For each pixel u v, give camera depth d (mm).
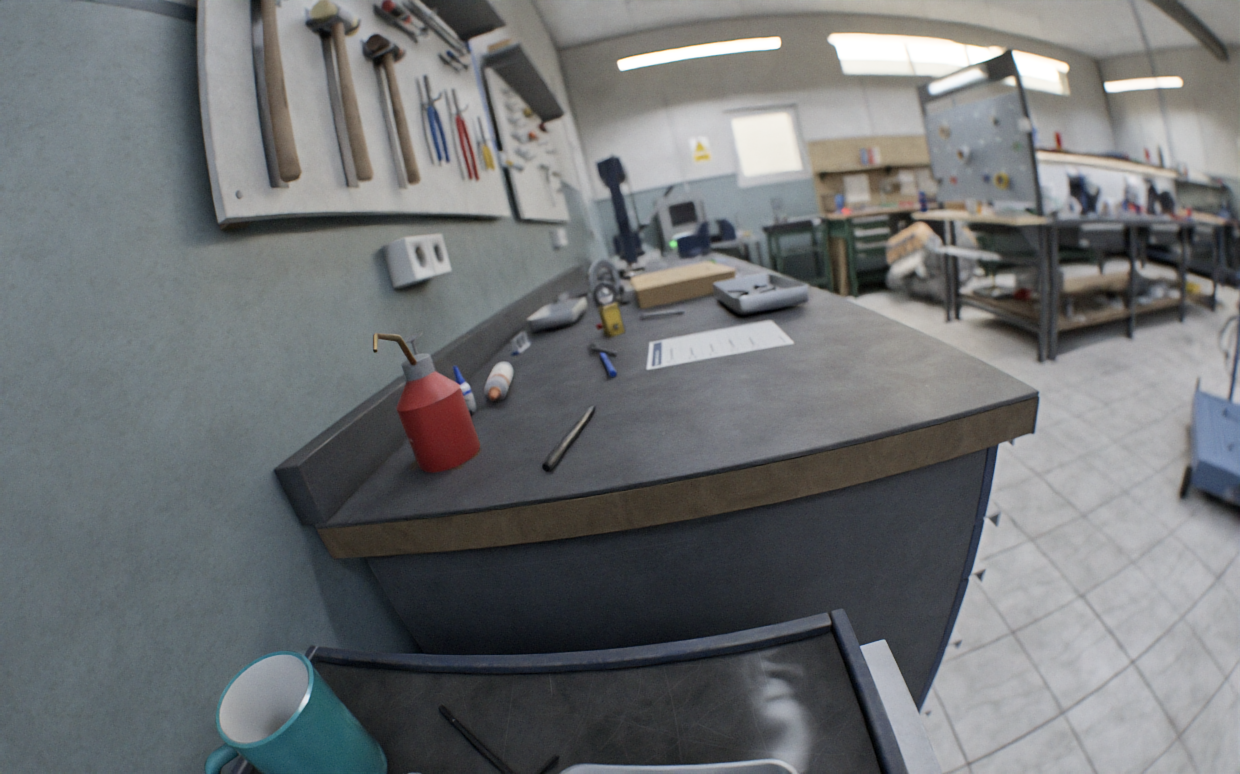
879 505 384
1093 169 1916
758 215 4806
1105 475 1080
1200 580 462
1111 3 1308
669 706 250
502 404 651
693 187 4759
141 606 210
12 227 111
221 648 275
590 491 374
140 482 240
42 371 154
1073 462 1235
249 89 335
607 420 504
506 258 1347
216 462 327
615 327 888
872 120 4217
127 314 240
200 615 265
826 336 595
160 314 277
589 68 4328
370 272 637
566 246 2466
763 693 240
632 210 4909
